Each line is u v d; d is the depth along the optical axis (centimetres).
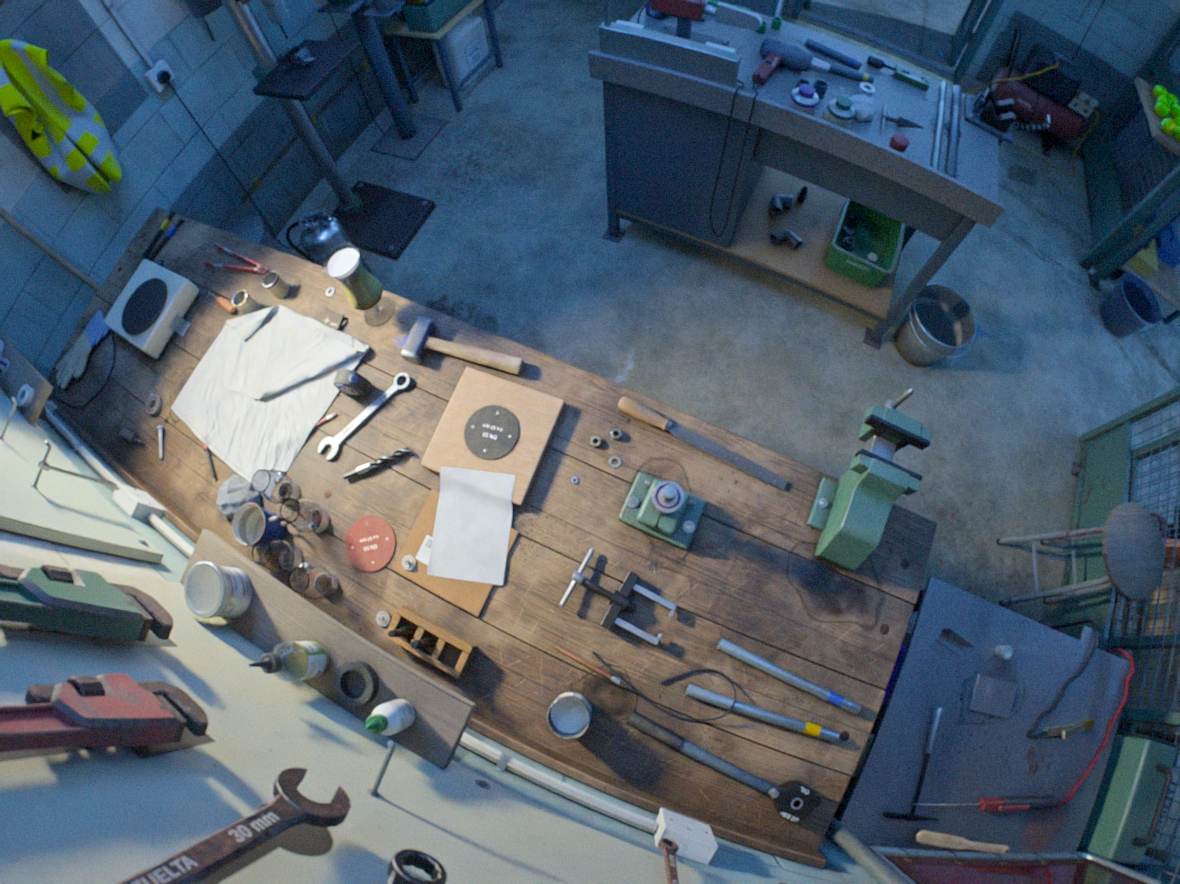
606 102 158.3
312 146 187.4
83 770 22.2
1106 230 216.6
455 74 251.7
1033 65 212.4
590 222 230.2
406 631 89.6
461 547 98.4
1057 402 203.2
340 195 217.7
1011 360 209.4
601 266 222.7
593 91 259.3
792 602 95.4
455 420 104.3
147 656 41.6
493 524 99.7
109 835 19.2
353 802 41.2
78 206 121.8
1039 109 231.8
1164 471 191.9
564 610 95.5
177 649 47.5
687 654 92.9
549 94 259.1
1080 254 230.3
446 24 211.8
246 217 187.5
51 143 98.8
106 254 140.7
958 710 96.3
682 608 95.6
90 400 109.7
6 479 48.8
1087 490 181.7
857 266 187.0
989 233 231.7
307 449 105.1
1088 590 150.3
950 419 201.0
